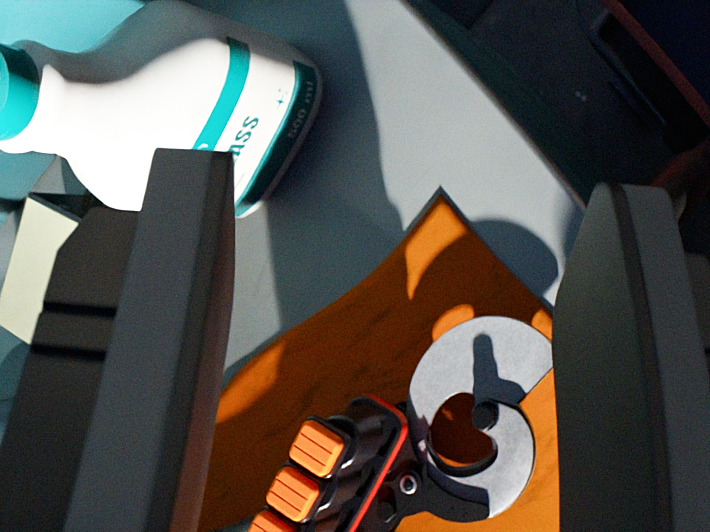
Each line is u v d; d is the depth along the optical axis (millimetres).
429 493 375
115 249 78
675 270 60
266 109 405
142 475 59
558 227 359
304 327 448
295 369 451
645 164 931
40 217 479
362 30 429
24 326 486
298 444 347
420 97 408
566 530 67
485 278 383
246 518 446
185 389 63
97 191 399
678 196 333
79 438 67
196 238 72
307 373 446
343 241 437
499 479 354
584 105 992
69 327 73
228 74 374
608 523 57
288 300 457
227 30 380
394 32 417
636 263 61
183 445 60
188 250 71
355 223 432
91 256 78
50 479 65
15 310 490
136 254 72
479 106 387
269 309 464
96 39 496
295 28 456
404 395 409
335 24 440
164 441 61
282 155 438
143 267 71
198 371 64
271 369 460
